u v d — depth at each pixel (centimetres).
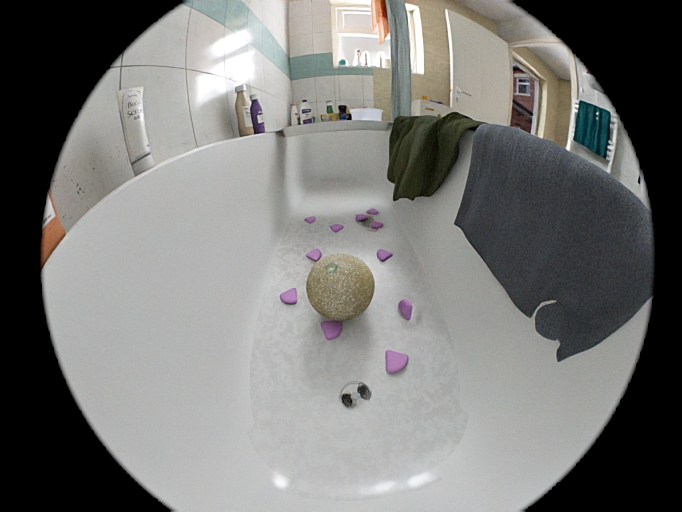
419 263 49.5
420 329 35.6
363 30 57.2
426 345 32.5
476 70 58.7
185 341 16.9
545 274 11.9
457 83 74.2
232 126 37.4
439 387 25.0
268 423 20.4
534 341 12.8
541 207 12.1
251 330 34.1
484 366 21.0
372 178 98.1
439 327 34.7
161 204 15.0
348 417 22.8
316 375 29.3
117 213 7.2
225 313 28.6
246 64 29.6
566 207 7.9
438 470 10.5
